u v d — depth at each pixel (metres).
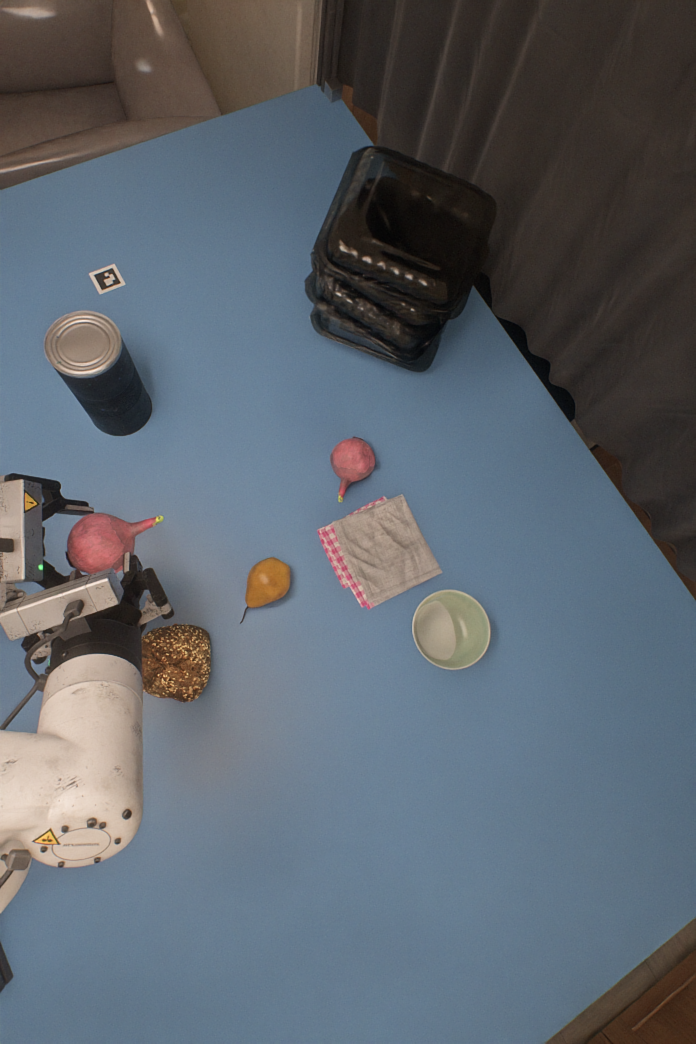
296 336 1.022
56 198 1.054
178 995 0.740
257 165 1.118
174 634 0.831
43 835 0.351
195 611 0.875
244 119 1.146
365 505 0.946
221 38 1.812
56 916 0.751
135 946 0.750
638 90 0.666
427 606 0.884
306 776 0.826
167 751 0.818
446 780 0.842
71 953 0.742
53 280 1.007
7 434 0.923
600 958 0.798
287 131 1.148
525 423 1.018
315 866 0.795
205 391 0.976
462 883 0.807
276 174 1.116
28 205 1.044
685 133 0.648
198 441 0.950
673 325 0.774
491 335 1.062
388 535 0.928
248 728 0.836
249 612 0.882
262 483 0.941
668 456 0.883
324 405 0.990
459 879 0.808
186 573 0.889
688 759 0.884
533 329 1.038
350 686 0.866
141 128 1.300
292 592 0.897
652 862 0.838
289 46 1.484
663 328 0.794
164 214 1.066
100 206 1.058
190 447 0.946
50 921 0.749
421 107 1.036
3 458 0.911
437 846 0.817
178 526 0.908
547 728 0.877
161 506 0.914
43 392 0.948
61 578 0.600
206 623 0.871
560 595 0.937
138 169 1.089
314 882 0.790
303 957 0.765
